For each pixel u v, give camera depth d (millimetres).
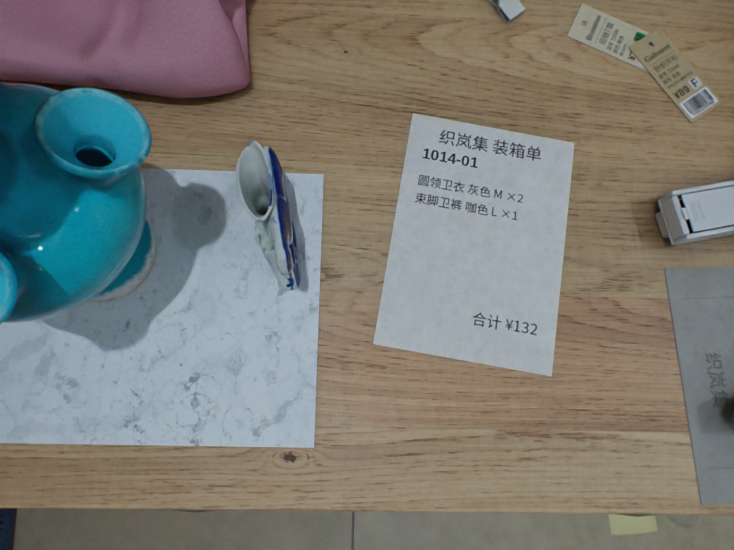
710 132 476
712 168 469
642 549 1190
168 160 448
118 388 407
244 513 1170
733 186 429
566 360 427
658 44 491
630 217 456
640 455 414
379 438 408
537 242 447
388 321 427
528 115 472
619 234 452
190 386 409
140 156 272
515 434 413
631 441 416
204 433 402
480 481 405
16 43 410
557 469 409
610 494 407
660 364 430
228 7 453
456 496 402
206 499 394
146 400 406
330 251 438
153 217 436
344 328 425
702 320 438
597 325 434
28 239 273
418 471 404
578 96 478
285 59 473
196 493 394
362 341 423
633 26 495
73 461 395
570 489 406
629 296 441
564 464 410
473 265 440
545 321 433
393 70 476
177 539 1154
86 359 410
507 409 417
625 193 460
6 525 1108
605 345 431
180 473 397
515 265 442
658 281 445
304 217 442
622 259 447
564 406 419
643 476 411
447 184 454
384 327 426
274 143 456
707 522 1208
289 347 419
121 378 408
